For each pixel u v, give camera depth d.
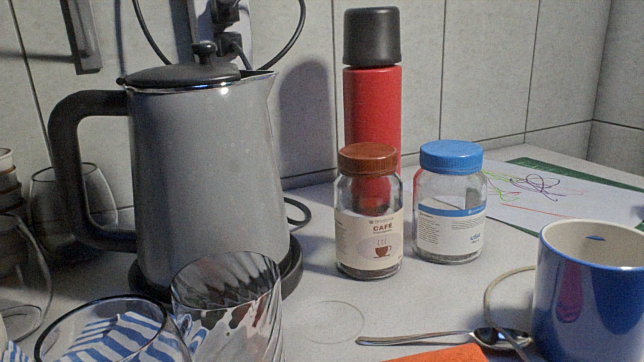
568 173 0.745
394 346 0.392
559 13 0.858
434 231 0.498
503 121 0.882
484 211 0.501
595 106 0.967
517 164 0.797
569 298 0.336
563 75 0.907
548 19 0.852
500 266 0.501
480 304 0.441
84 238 0.459
